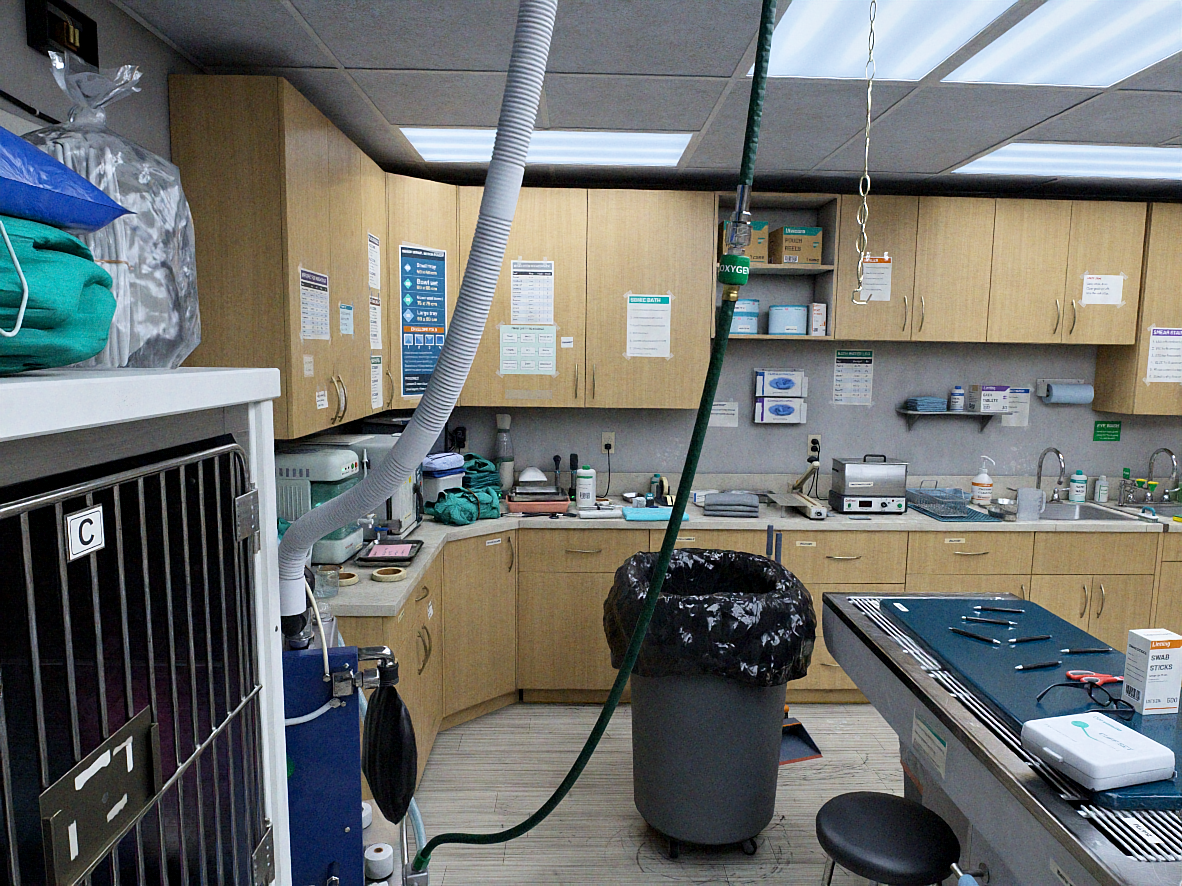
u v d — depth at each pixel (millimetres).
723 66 2378
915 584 3735
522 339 3829
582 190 3752
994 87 2498
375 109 2835
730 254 817
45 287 547
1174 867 1192
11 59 1611
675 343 3853
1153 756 1369
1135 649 1664
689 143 3246
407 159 3607
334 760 1110
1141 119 2813
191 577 891
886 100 2666
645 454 4249
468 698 3536
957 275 3850
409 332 3616
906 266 3838
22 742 910
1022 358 4242
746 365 4206
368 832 1448
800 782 3124
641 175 3873
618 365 3858
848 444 4274
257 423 898
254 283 2311
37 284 541
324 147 2618
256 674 873
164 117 2223
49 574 886
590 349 3845
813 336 3868
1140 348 3920
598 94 2655
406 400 3640
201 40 2220
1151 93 2518
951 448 4292
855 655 2270
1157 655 1631
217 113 2250
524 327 3823
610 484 4244
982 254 3841
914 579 3732
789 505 3733
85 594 890
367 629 2413
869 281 3841
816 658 3767
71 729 554
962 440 4288
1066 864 1282
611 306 3823
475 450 4221
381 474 893
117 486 604
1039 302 3877
